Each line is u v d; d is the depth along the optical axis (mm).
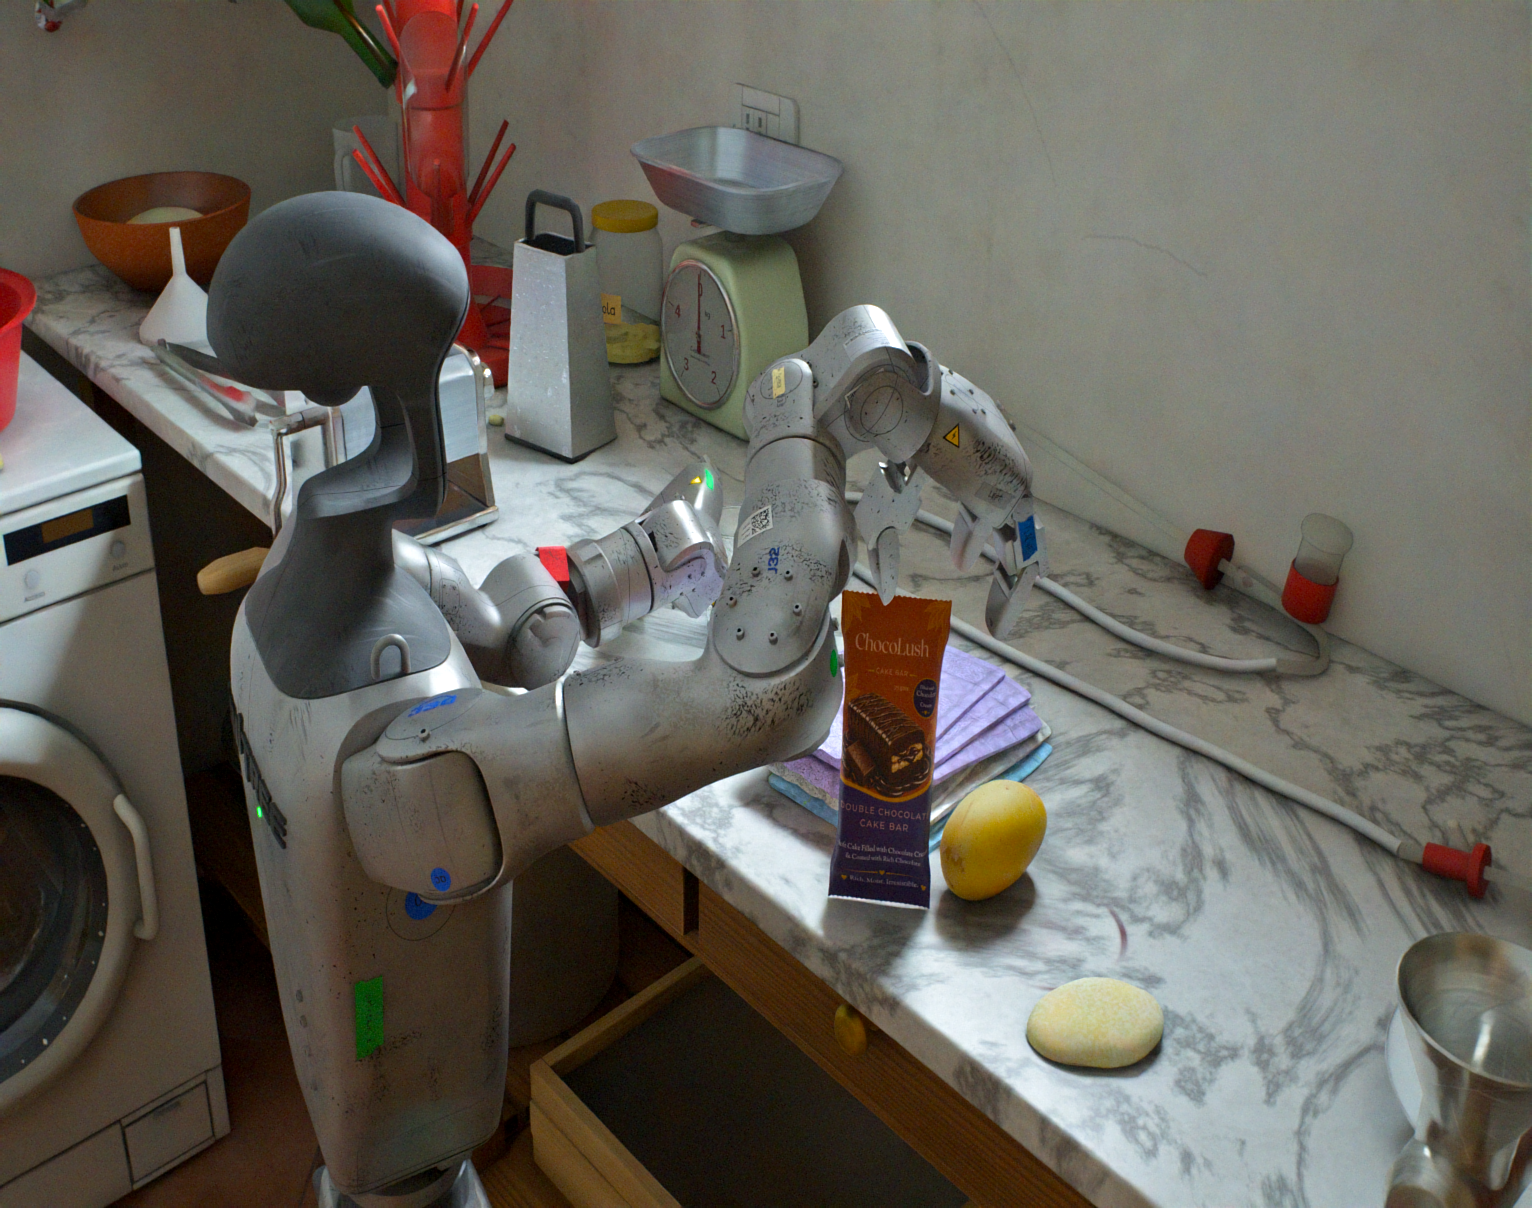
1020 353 1687
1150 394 1574
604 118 2144
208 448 1775
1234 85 1427
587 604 1197
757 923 1163
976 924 1124
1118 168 1541
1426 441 1367
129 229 2102
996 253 1681
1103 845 1203
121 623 1894
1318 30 1353
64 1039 1943
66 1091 2015
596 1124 1811
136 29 2256
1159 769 1288
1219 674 1413
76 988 1952
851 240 1840
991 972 1083
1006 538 968
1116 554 1602
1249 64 1410
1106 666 1420
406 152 1950
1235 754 1308
